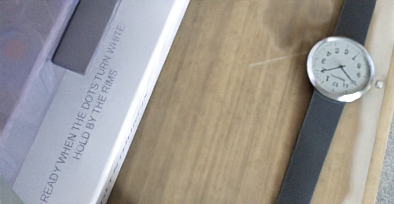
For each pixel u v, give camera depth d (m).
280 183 0.328
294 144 0.335
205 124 0.332
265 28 0.353
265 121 0.337
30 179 0.253
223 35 0.348
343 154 0.337
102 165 0.258
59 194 0.253
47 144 0.258
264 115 0.338
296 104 0.342
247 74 0.343
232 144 0.331
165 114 0.331
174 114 0.332
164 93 0.335
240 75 0.343
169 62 0.340
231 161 0.328
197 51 0.344
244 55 0.346
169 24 0.281
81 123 0.262
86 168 0.257
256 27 0.352
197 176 0.324
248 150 0.331
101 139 0.261
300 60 0.350
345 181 0.333
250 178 0.327
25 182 0.252
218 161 0.327
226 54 0.345
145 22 0.278
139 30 0.277
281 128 0.337
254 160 0.330
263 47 0.349
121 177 0.319
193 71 0.340
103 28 0.237
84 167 0.257
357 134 0.341
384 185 1.294
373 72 0.343
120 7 0.279
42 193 0.252
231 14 0.353
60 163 0.256
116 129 0.263
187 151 0.327
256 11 0.355
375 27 0.361
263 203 0.324
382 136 0.343
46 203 0.251
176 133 0.329
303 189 0.326
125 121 0.265
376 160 0.339
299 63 0.349
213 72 0.341
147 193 0.318
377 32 0.360
